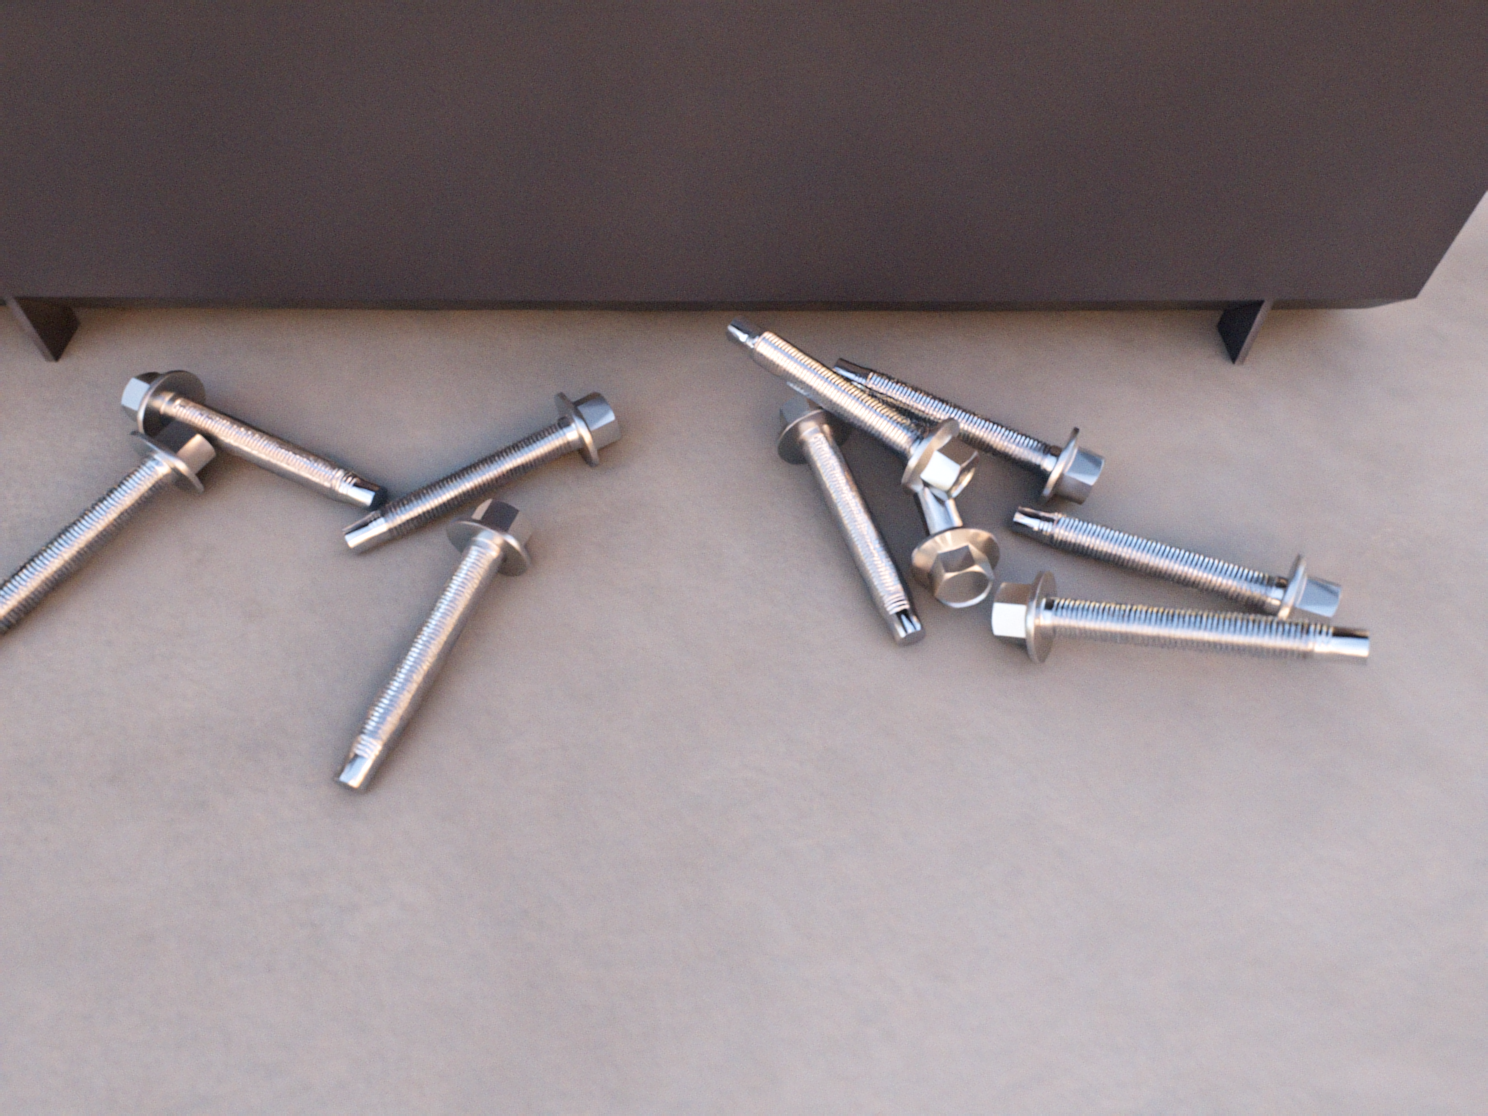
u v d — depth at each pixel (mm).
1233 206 344
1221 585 316
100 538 331
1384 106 318
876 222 348
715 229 350
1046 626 304
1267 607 312
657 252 357
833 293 371
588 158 329
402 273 364
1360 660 268
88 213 346
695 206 343
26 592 318
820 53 303
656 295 372
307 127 321
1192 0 292
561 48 302
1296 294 373
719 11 294
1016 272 365
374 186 337
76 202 343
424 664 300
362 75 308
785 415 354
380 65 306
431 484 341
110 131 323
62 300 382
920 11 294
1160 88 312
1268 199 342
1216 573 316
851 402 333
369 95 313
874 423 330
